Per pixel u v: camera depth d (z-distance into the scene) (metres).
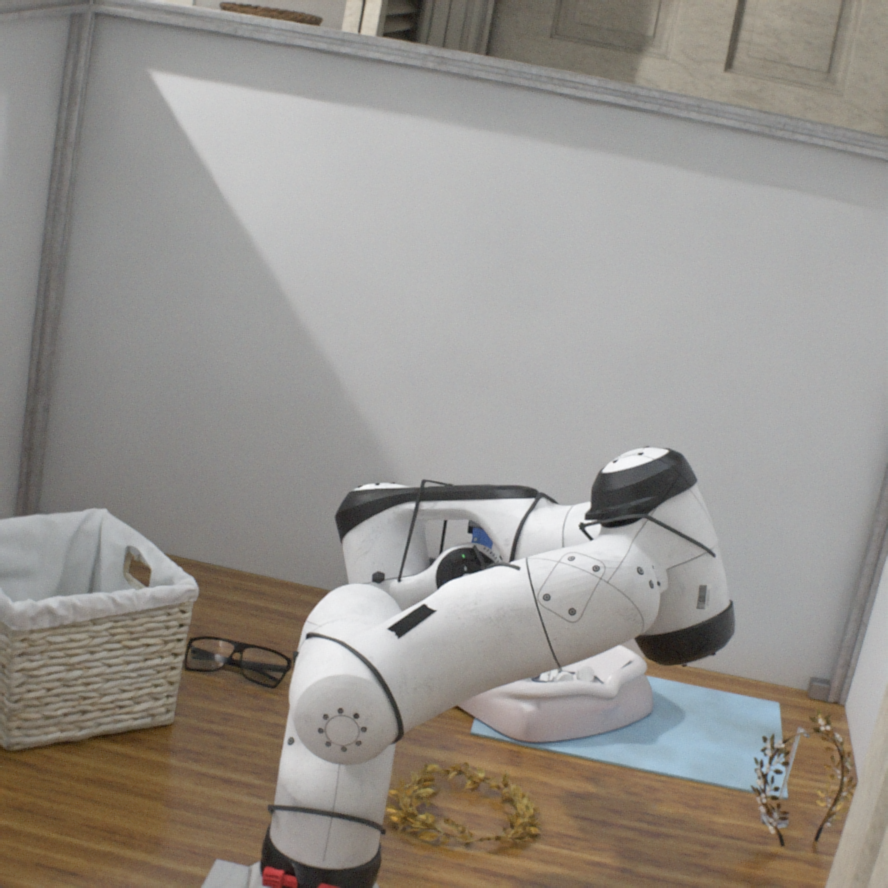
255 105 2.472
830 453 2.501
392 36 3.018
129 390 2.624
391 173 2.474
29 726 2.005
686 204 2.428
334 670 1.507
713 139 2.397
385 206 2.489
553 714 2.286
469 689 1.566
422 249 2.500
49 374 2.623
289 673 2.364
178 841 1.894
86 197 2.547
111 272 2.575
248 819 1.970
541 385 2.533
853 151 2.345
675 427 2.523
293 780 1.617
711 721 2.439
